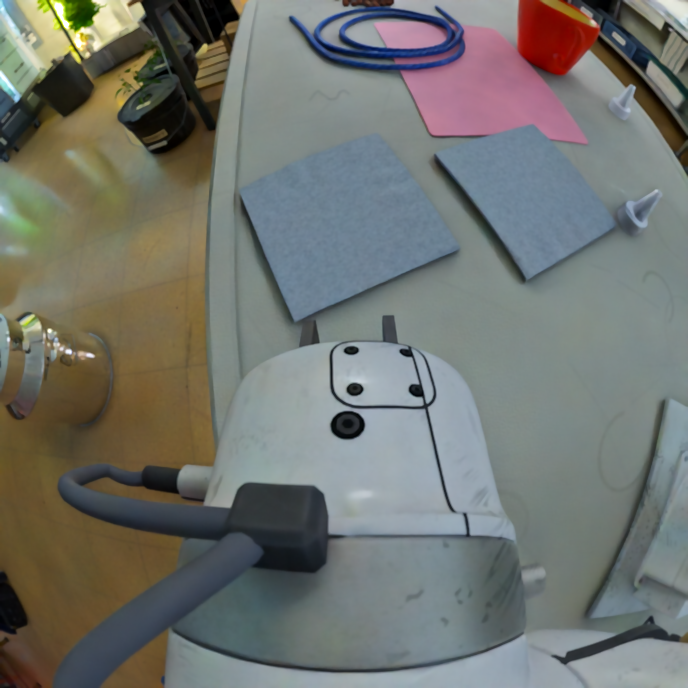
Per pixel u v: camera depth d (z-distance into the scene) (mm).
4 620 505
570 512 186
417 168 252
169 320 1047
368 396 74
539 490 193
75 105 1511
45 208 1292
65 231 1215
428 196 245
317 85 287
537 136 246
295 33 323
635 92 1208
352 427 68
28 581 831
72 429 995
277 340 230
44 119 1659
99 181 1259
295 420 72
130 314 1068
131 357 1032
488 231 235
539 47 246
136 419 984
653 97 1207
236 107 289
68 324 1093
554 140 253
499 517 52
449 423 73
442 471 63
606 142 251
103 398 978
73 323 1090
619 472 187
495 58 286
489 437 205
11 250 1271
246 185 261
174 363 1013
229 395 224
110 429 983
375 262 230
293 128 273
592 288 219
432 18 307
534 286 224
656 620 131
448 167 243
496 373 213
